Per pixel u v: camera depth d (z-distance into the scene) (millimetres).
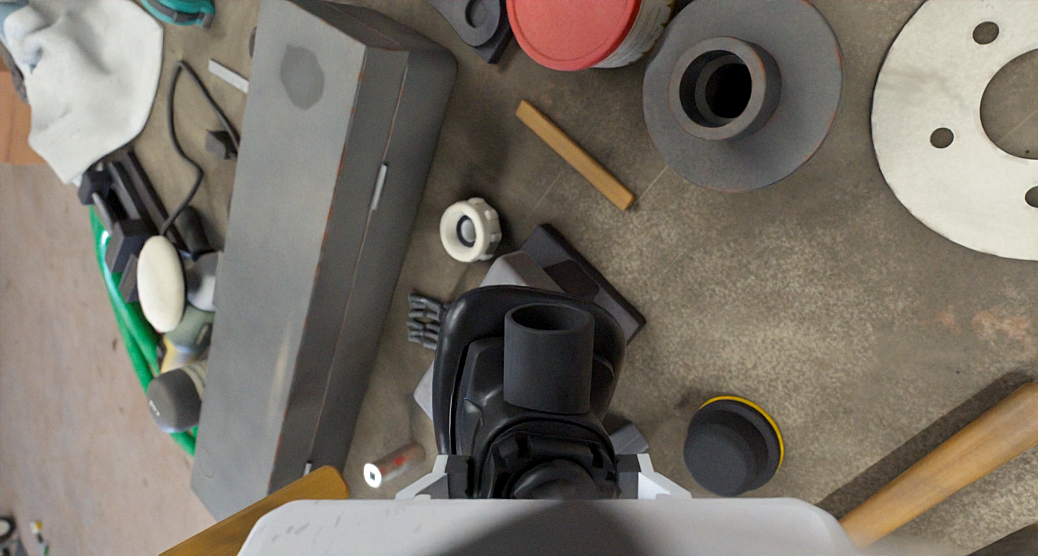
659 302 598
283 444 795
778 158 461
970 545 485
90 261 3335
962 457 453
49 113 1154
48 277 3724
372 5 743
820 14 430
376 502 237
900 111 456
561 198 641
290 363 738
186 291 902
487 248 673
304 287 696
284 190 686
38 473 4510
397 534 219
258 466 823
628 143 588
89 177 1110
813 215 507
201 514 3104
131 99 1083
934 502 470
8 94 1828
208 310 990
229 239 767
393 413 853
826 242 505
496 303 321
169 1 876
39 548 4830
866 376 506
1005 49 416
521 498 257
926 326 476
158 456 3275
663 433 621
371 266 744
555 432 277
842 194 493
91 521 4044
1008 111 426
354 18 659
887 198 476
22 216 3792
